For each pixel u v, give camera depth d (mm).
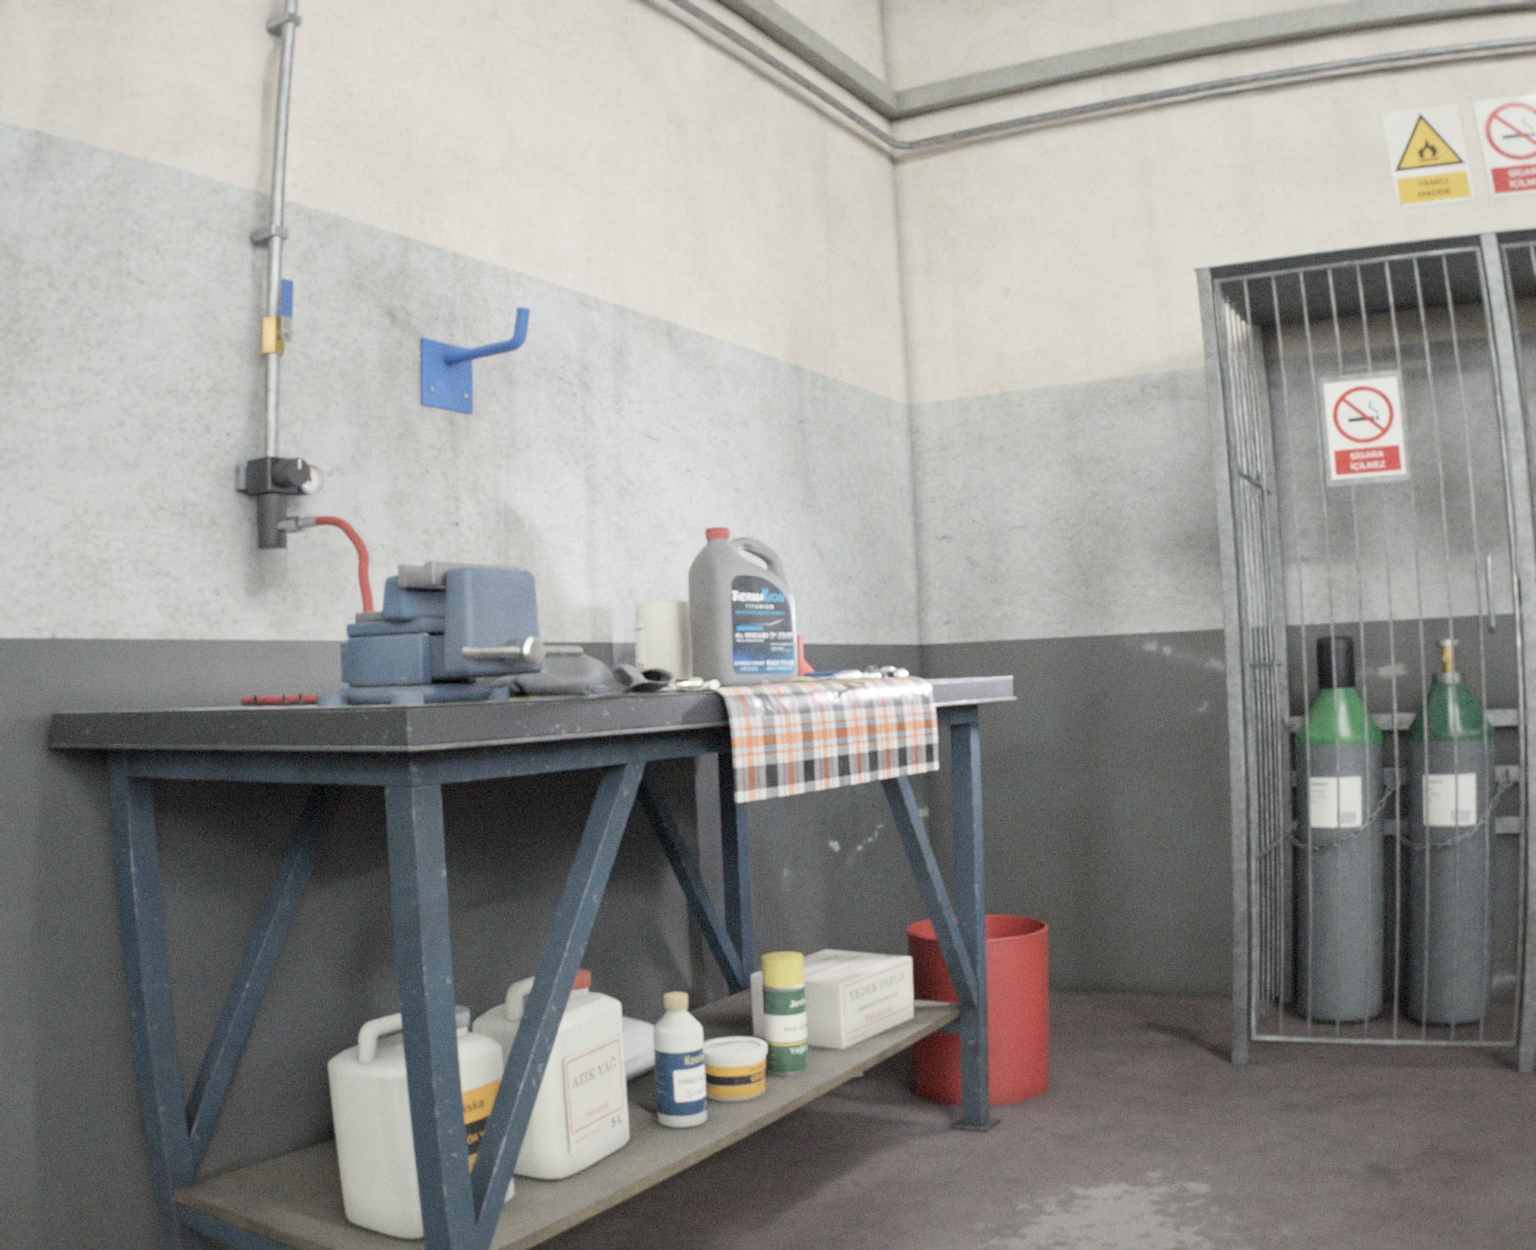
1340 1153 2126
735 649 2339
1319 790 2981
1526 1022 2415
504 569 1384
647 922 2629
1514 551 2458
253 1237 1464
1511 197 2937
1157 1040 2968
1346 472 2633
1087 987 3505
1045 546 3577
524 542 2386
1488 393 2989
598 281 2600
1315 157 3189
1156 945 3412
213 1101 1625
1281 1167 2097
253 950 1725
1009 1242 1900
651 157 2771
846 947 3307
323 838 1828
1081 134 3511
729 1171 2278
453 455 2242
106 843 1642
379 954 2036
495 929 2263
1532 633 2433
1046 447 3575
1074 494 3535
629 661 2629
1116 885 3470
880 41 3794
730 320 3005
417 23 2181
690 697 1625
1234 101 3291
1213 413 2765
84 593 1637
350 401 2049
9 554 1544
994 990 2589
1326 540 2658
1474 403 3008
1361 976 2931
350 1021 1973
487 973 2238
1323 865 2971
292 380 1950
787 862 3090
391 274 2129
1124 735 3465
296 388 1957
